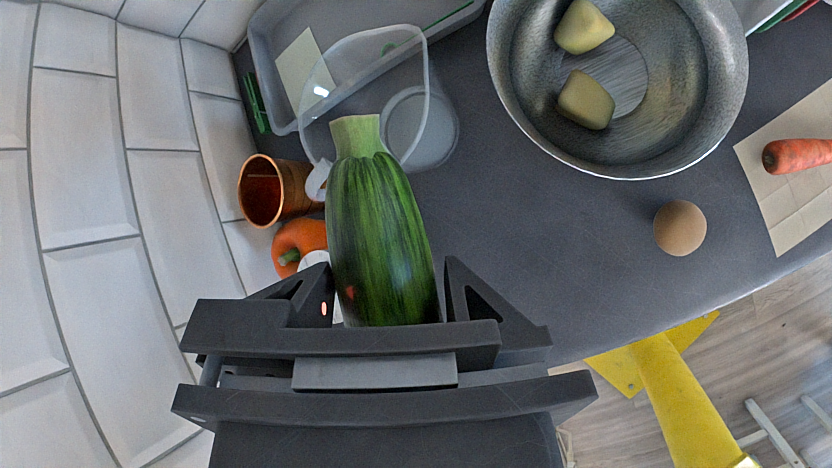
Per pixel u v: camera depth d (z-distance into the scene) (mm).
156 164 277
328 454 56
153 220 258
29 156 156
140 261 234
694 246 218
